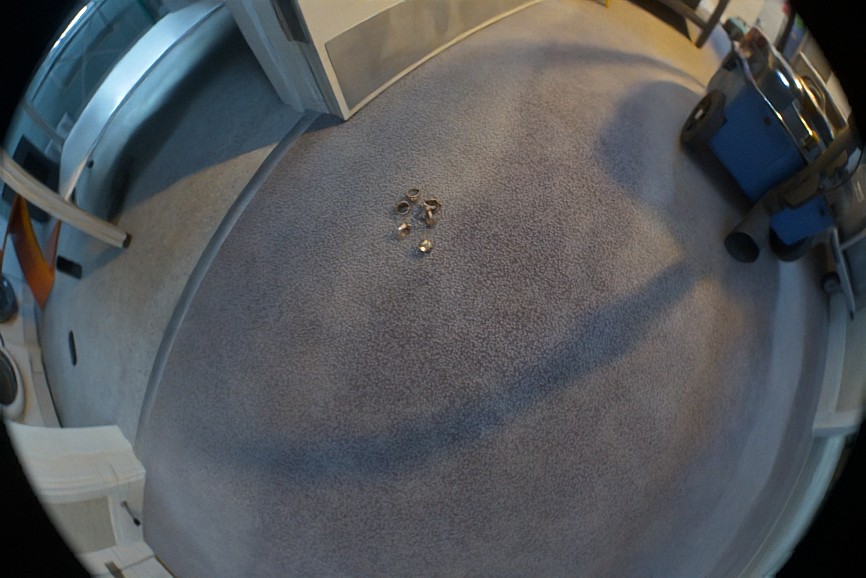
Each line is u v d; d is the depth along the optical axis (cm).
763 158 25.3
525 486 31.8
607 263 38.6
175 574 22.9
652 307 36.7
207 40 65.6
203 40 66.5
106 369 36.7
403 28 37.7
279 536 30.0
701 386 33.1
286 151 45.4
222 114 50.2
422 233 40.6
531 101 46.3
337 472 33.1
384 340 37.3
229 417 35.0
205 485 31.8
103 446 24.2
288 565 28.4
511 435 33.8
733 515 23.5
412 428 34.5
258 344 37.6
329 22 27.6
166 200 45.4
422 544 30.1
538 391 35.0
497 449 33.4
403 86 48.1
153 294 40.3
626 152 43.4
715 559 19.6
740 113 24.9
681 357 34.6
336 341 37.4
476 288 38.5
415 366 36.4
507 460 32.9
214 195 44.4
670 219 40.0
